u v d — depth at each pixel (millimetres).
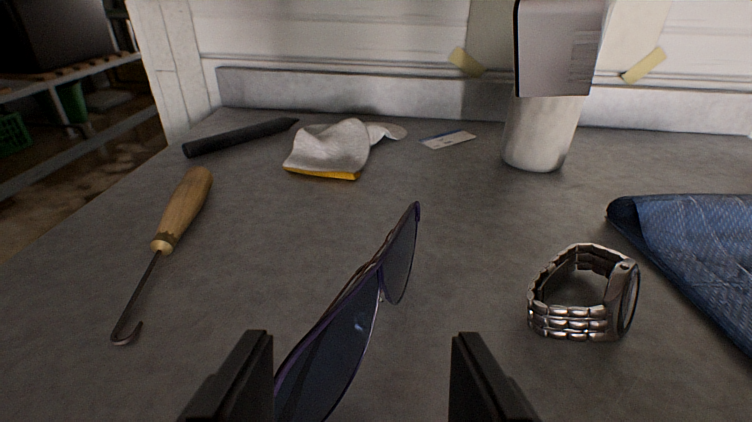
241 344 99
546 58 180
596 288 235
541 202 319
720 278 235
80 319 208
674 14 411
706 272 240
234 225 284
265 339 104
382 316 213
